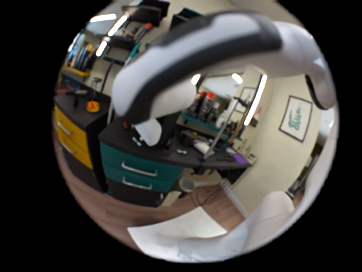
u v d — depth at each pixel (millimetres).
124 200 386
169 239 103
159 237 98
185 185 1008
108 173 285
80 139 178
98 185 265
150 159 346
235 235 63
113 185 315
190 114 667
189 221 230
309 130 480
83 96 276
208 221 249
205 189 1198
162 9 236
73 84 203
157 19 316
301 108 646
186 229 180
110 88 470
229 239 57
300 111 659
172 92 134
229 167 580
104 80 401
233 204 970
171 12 375
